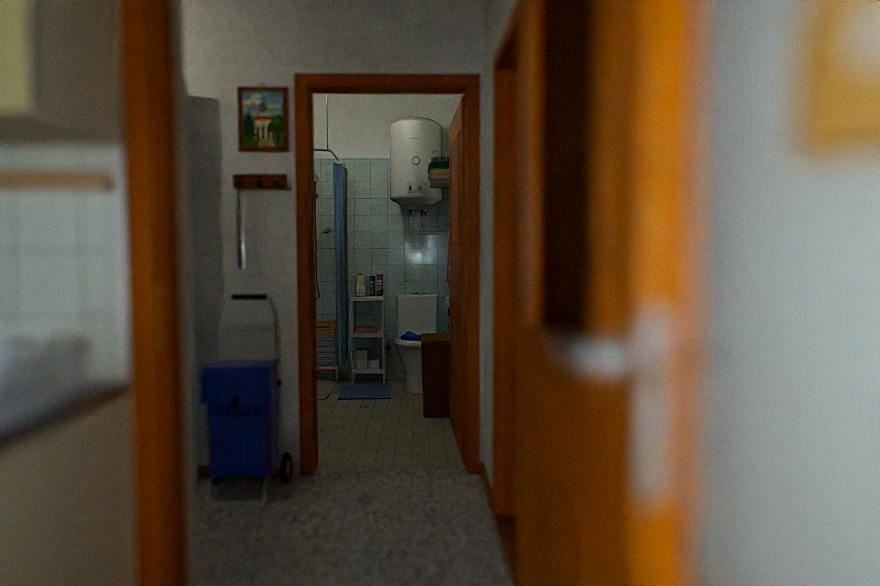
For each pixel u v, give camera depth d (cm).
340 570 222.1
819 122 40.7
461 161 327.6
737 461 63.7
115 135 134.3
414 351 493.3
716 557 68.3
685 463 53.3
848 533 47.2
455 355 369.3
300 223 309.1
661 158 53.2
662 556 55.2
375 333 532.1
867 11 36.3
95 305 139.1
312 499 286.3
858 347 46.0
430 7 305.9
